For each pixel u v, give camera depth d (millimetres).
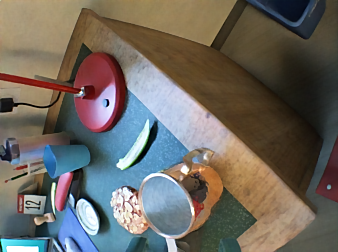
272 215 315
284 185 303
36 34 519
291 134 583
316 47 850
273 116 626
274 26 955
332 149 851
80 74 535
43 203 806
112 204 508
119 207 492
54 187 703
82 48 556
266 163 324
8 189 786
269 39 979
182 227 342
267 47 991
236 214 351
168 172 309
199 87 493
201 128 378
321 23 815
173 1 747
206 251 390
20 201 753
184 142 400
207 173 325
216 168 368
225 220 364
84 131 575
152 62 430
